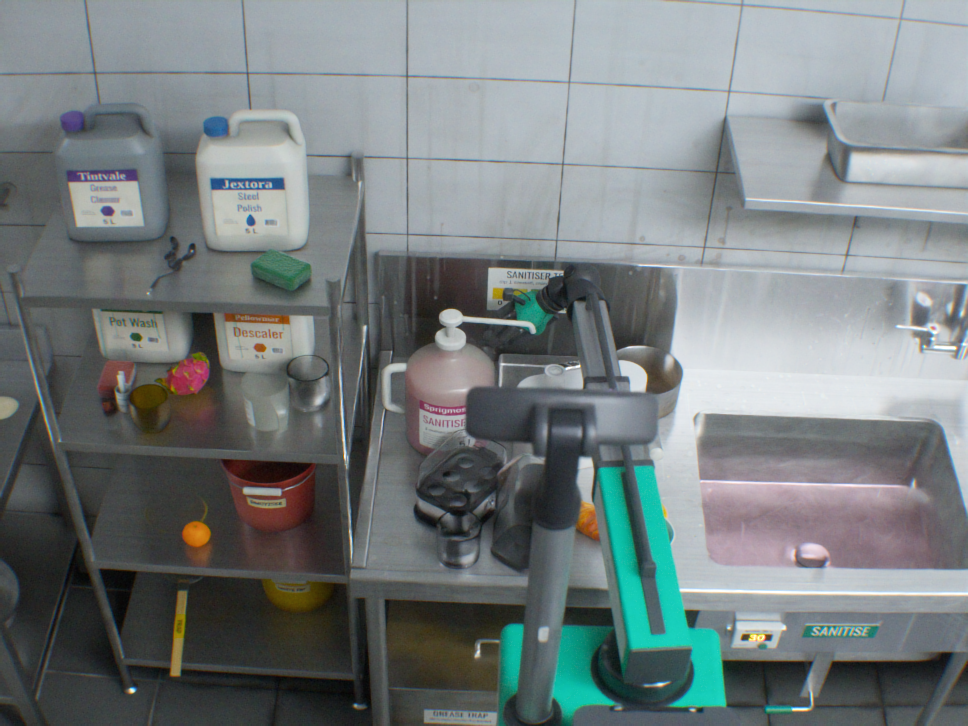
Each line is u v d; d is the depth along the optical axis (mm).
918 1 2428
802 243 2851
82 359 2916
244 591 3446
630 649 2013
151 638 3321
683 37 2519
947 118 2515
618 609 2101
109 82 2629
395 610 3164
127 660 3274
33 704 3105
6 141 2733
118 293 2462
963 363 3039
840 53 2522
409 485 2796
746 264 2898
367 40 2552
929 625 2658
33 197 2835
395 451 2868
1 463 2890
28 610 3283
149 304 2457
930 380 3074
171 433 2752
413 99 2643
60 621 3540
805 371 3076
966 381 3074
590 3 2478
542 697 2020
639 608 2069
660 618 2051
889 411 2992
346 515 2843
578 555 2664
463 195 2803
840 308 2941
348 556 2938
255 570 2995
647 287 2924
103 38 2557
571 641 2209
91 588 3631
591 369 2503
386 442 2888
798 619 2649
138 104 2435
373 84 2622
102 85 2634
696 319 2981
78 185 2481
